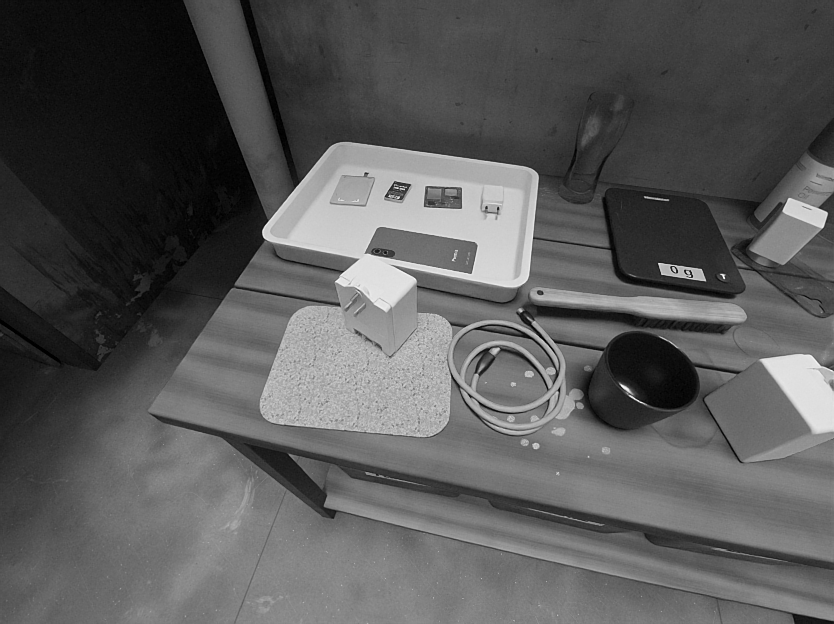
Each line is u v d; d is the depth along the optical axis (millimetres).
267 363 434
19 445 1163
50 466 1124
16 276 1043
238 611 909
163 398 405
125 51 1244
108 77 1204
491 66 573
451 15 532
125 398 1271
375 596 932
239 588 939
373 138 710
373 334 419
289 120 717
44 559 969
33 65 993
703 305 444
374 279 387
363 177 665
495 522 900
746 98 531
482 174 642
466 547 1000
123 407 1250
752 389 343
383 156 666
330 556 986
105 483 1096
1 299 1012
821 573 822
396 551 994
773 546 316
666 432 382
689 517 332
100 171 1236
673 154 615
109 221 1299
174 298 1559
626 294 502
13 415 1227
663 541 815
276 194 761
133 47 1269
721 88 528
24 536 1002
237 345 450
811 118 530
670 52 510
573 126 616
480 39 548
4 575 943
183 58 1484
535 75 570
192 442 1177
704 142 590
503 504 843
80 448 1160
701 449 370
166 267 1587
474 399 398
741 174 615
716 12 466
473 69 582
